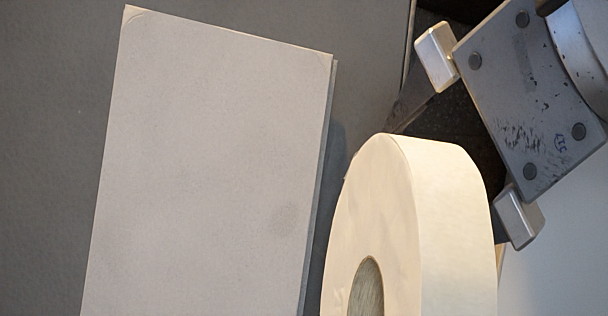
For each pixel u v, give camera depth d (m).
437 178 0.556
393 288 0.563
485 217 0.552
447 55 0.602
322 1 0.788
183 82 0.721
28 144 0.786
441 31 0.609
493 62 0.582
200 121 0.720
